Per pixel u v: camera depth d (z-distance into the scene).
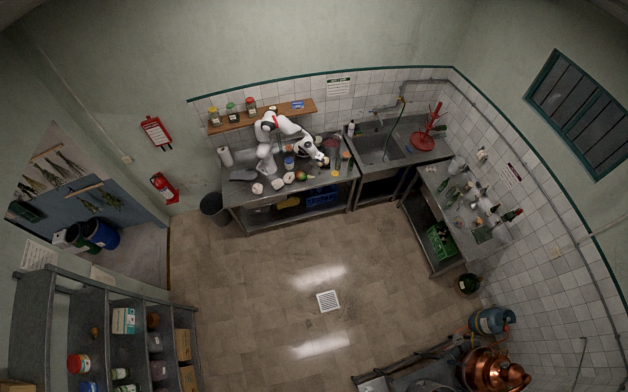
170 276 2.598
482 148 1.993
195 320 2.342
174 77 1.508
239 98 1.863
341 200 2.908
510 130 1.620
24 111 0.895
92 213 2.208
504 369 1.099
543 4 0.912
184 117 1.846
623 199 0.791
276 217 2.796
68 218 2.325
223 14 1.242
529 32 1.120
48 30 0.801
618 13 0.367
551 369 1.329
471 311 2.328
